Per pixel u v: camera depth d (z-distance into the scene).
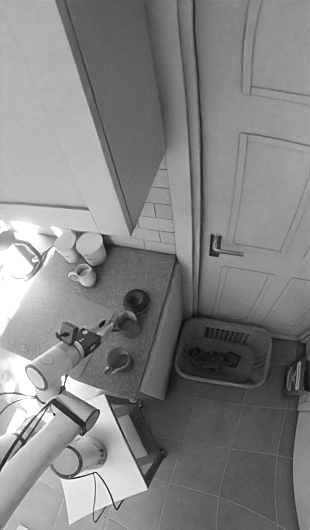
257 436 1.355
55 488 1.321
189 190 0.790
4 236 1.057
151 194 0.864
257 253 1.025
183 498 1.211
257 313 1.509
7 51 0.243
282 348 1.659
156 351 0.981
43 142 0.378
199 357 1.682
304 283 1.096
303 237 0.856
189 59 0.454
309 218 0.771
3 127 0.361
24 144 0.390
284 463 1.222
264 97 0.498
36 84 0.274
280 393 1.486
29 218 0.583
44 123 0.343
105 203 0.463
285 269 1.055
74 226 0.559
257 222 0.878
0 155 0.425
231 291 1.362
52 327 1.040
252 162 0.679
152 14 0.374
